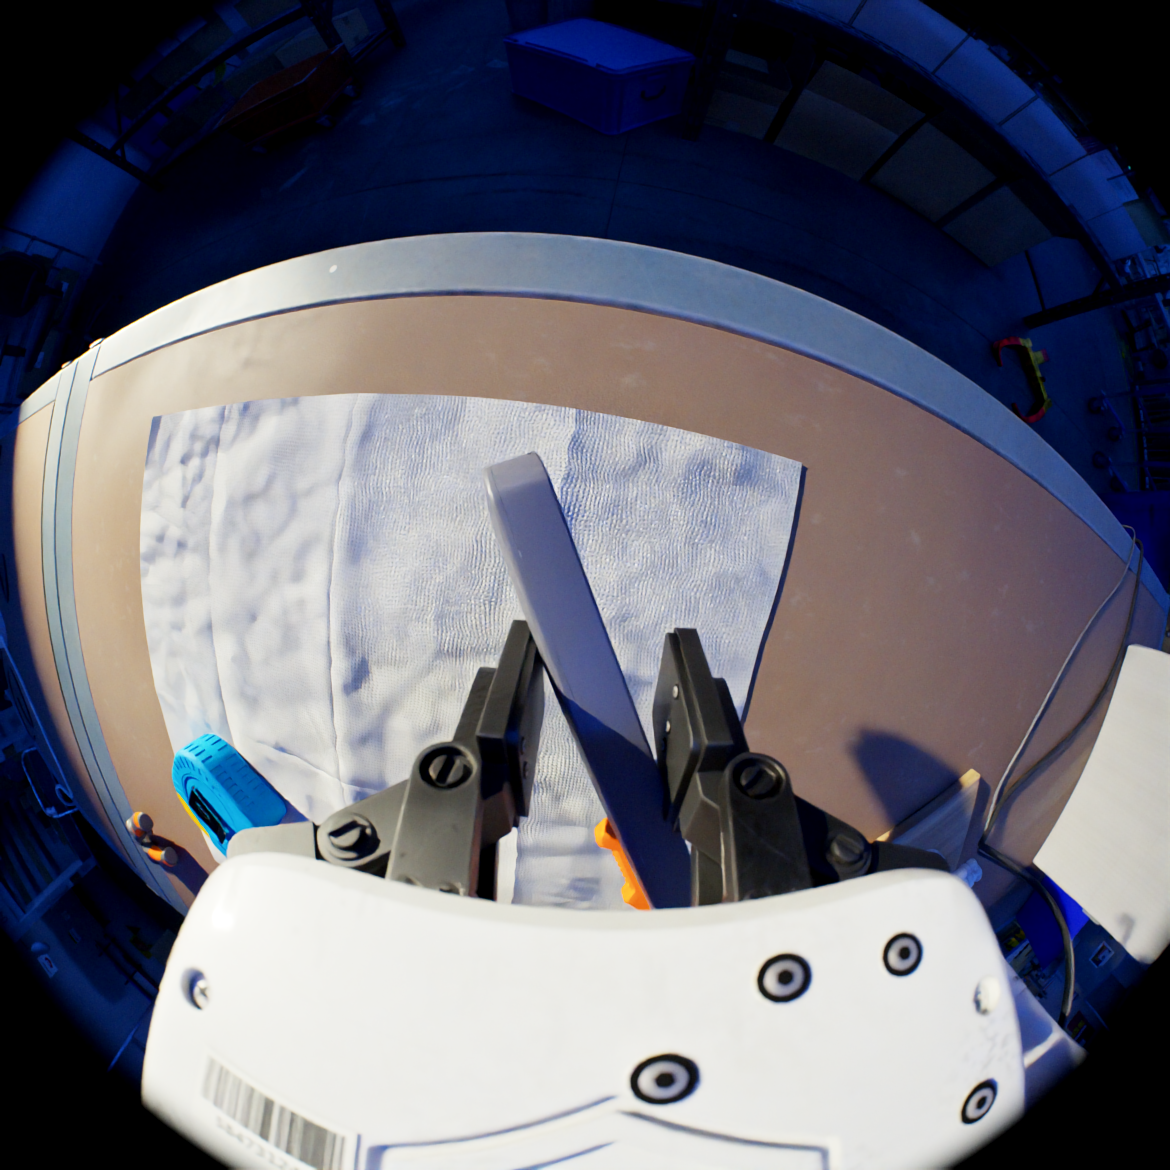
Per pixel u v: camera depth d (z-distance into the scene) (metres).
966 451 0.156
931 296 0.920
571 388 0.152
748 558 0.163
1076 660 0.183
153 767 0.183
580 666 0.084
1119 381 0.882
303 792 0.179
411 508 0.157
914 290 0.920
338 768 0.169
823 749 0.179
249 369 0.144
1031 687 0.183
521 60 0.561
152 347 0.135
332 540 0.156
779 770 0.062
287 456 0.152
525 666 0.084
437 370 0.150
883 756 0.182
